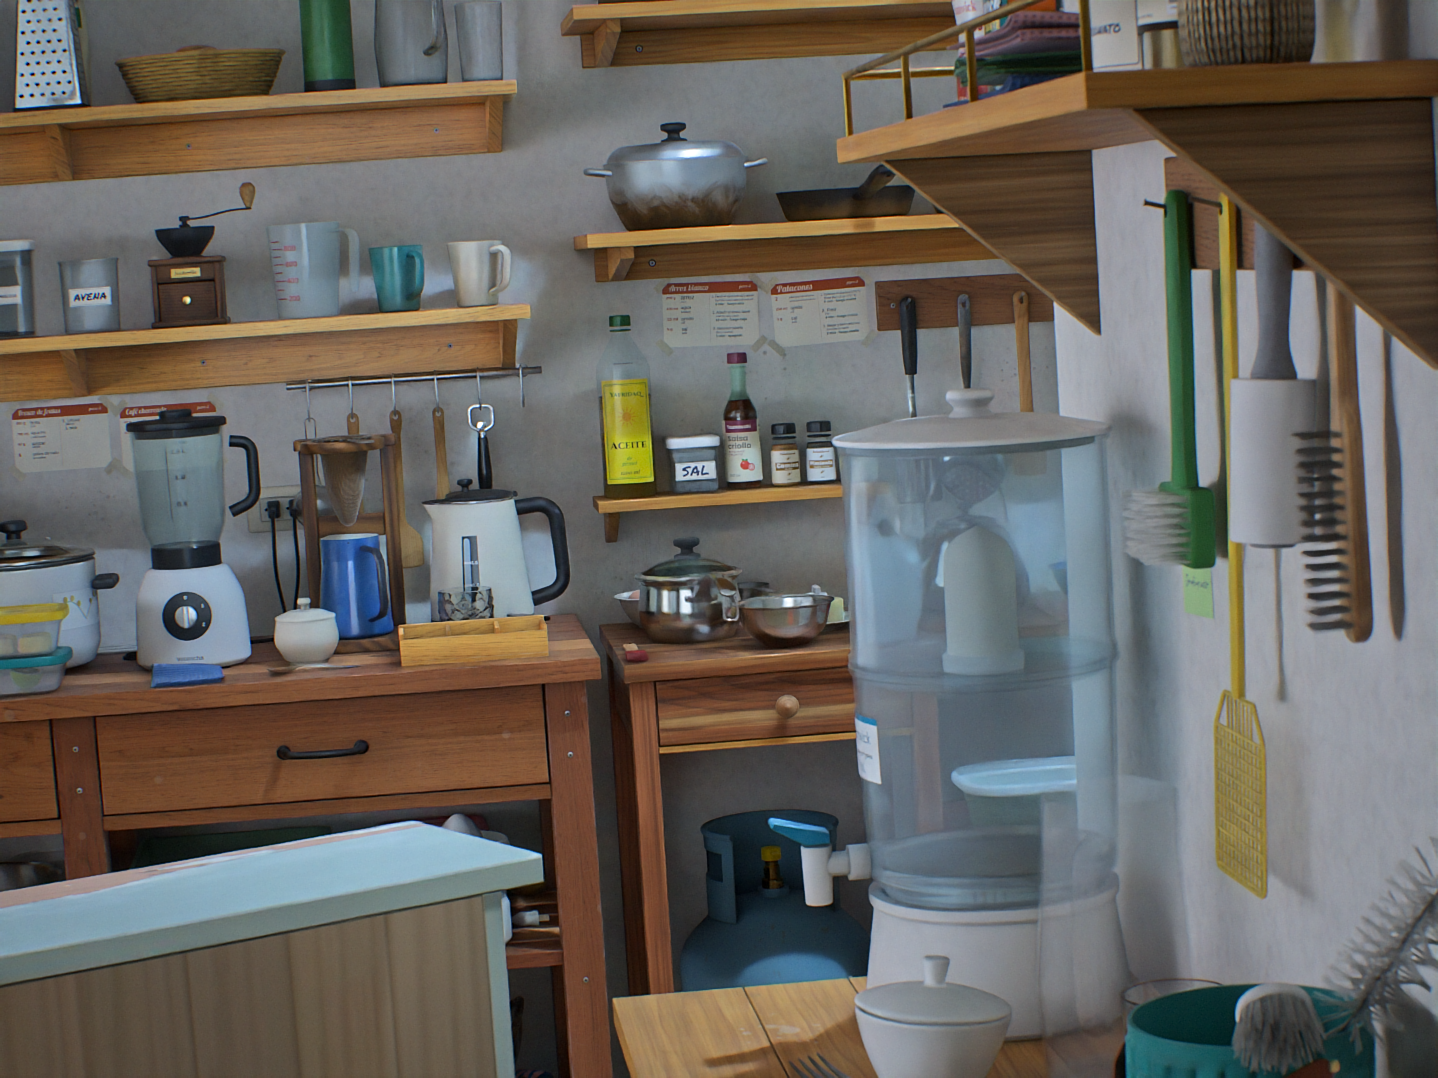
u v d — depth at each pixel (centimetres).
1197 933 218.0
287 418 460.2
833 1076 211.4
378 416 461.8
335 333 457.3
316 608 427.6
